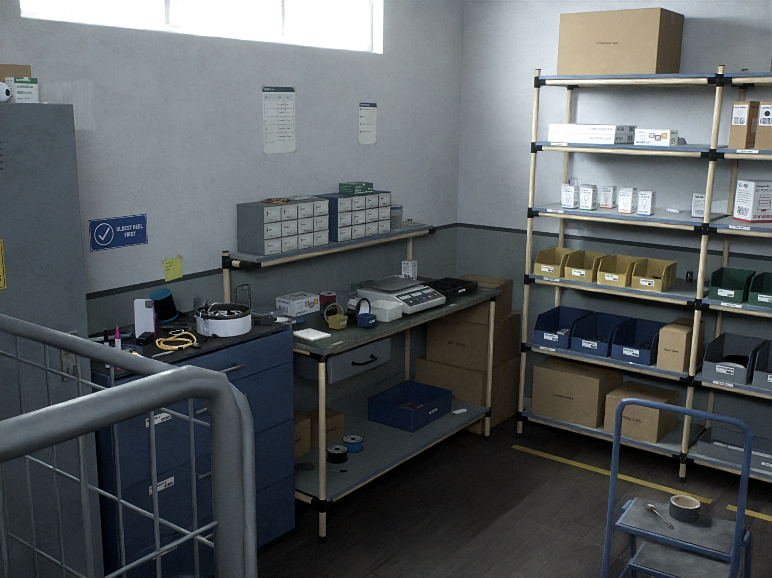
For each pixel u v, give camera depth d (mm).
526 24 4627
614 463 2590
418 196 4738
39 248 2363
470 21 4836
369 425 4210
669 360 3999
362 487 3961
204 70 3365
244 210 3540
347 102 4117
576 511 3750
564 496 3894
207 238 3501
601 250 4576
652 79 3821
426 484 4001
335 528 3571
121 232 3148
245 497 602
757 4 3905
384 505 3784
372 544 3444
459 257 5150
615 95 4387
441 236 4995
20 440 433
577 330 4339
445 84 4803
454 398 4691
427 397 4486
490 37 4775
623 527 2638
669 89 4213
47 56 2813
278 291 3901
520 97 4722
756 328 4146
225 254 3523
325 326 3582
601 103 4440
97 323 3120
